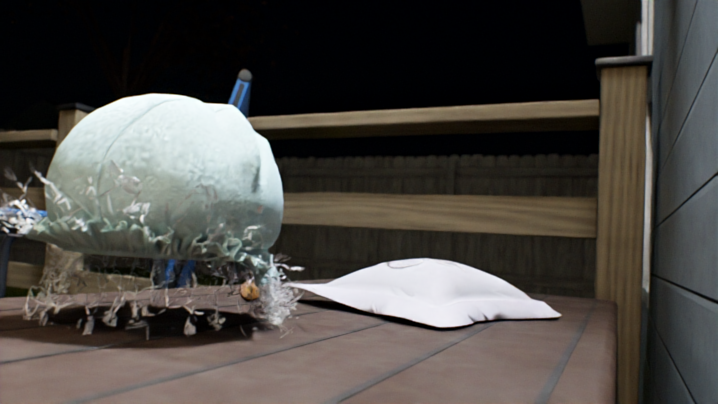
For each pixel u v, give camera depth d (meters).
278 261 7.728
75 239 0.394
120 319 0.473
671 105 0.856
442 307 0.561
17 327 0.401
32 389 0.255
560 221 1.185
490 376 0.346
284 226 7.793
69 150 0.392
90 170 0.381
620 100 1.124
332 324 0.528
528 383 0.333
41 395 0.247
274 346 0.401
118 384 0.274
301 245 7.634
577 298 1.053
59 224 0.383
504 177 6.505
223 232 0.405
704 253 0.488
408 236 6.964
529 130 1.290
